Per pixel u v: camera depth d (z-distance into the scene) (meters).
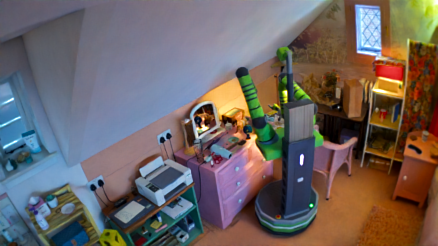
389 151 2.641
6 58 1.441
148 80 1.468
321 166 2.645
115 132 1.912
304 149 1.964
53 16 0.609
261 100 3.624
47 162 1.761
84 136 1.551
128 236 1.933
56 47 0.978
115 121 1.702
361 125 2.871
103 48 0.911
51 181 1.817
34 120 1.755
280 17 2.017
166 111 2.371
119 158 2.221
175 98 2.182
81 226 1.766
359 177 2.769
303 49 3.385
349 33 2.770
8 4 0.465
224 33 1.570
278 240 2.319
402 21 2.217
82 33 0.758
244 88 2.091
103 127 1.646
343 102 2.769
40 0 0.530
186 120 2.412
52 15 0.603
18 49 1.488
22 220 1.658
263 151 2.100
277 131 2.300
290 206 2.200
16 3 0.481
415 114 2.254
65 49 0.904
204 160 2.397
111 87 1.235
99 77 1.075
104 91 1.221
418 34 2.118
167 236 2.436
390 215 2.083
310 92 3.575
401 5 2.144
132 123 2.002
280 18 2.044
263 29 2.025
